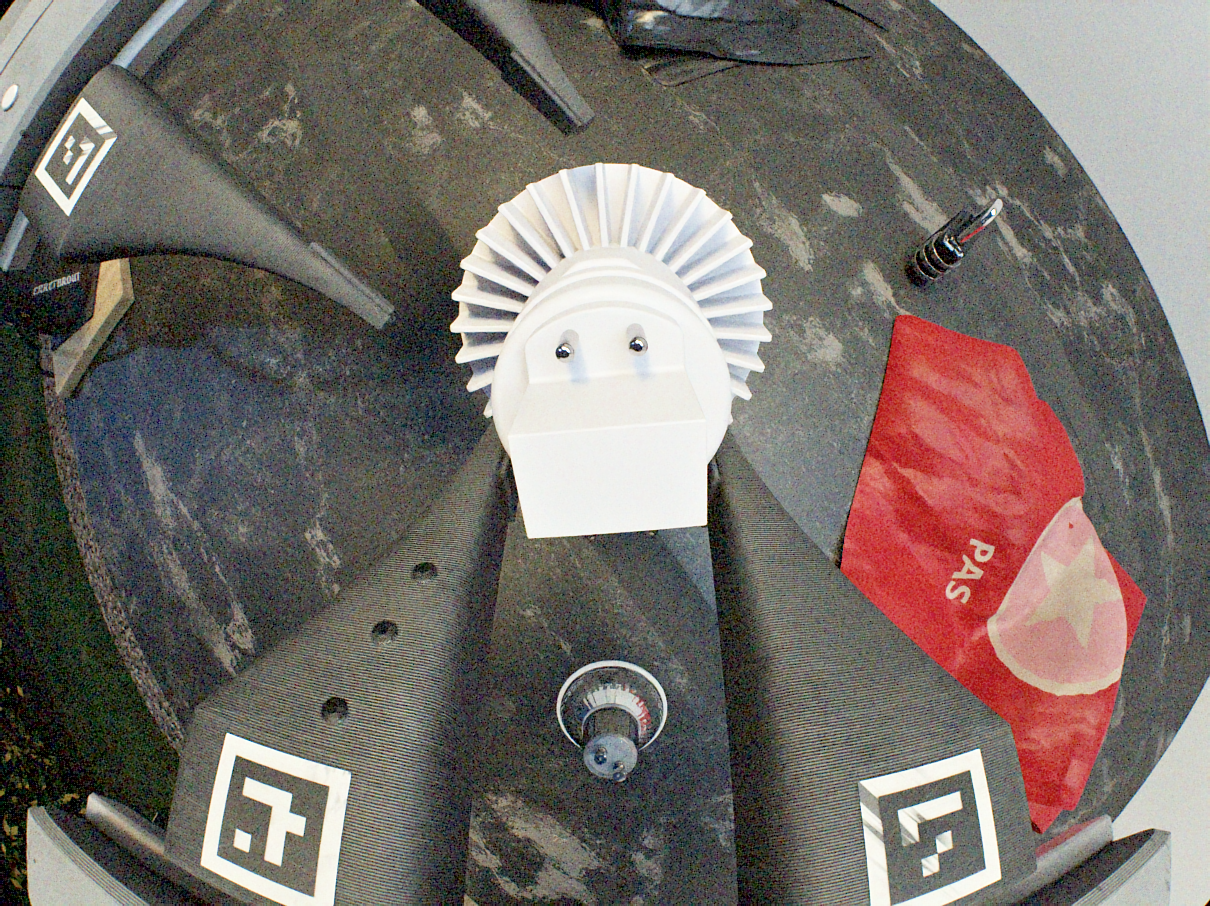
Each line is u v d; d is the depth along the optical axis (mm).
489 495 76
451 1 67
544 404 56
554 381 63
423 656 53
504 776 252
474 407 268
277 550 263
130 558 262
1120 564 254
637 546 261
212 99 294
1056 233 275
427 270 274
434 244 275
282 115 288
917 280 267
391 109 285
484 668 67
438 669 53
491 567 74
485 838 248
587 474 52
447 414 268
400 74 288
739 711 59
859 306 270
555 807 250
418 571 62
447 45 290
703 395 69
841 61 286
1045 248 274
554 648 258
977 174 278
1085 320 270
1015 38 247
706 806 249
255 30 302
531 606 260
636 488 53
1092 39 171
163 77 304
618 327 60
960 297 271
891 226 274
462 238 275
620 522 54
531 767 252
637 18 259
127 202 52
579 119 85
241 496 265
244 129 289
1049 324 269
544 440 50
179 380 272
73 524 1157
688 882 244
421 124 283
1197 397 261
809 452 264
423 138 282
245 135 288
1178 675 242
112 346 276
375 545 263
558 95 81
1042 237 275
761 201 276
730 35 265
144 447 269
